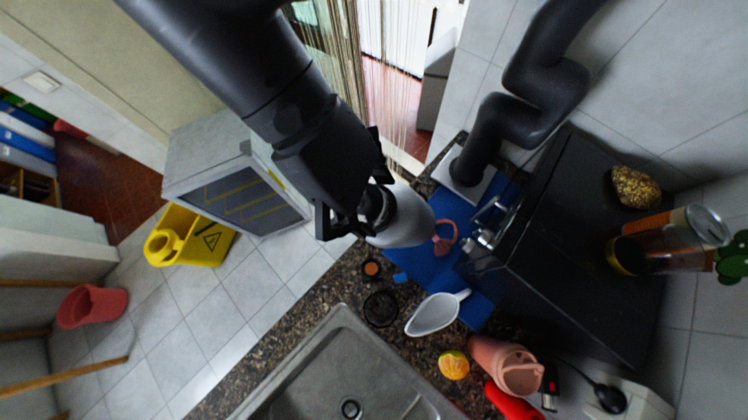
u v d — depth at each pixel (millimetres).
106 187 1790
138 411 1021
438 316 517
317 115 164
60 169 1926
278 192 1114
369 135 232
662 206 361
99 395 1045
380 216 273
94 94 674
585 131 473
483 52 524
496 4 418
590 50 360
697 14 237
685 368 222
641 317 276
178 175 799
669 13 255
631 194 347
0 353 963
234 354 1192
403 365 470
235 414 417
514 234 349
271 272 1434
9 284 901
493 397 398
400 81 2306
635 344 260
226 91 112
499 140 501
